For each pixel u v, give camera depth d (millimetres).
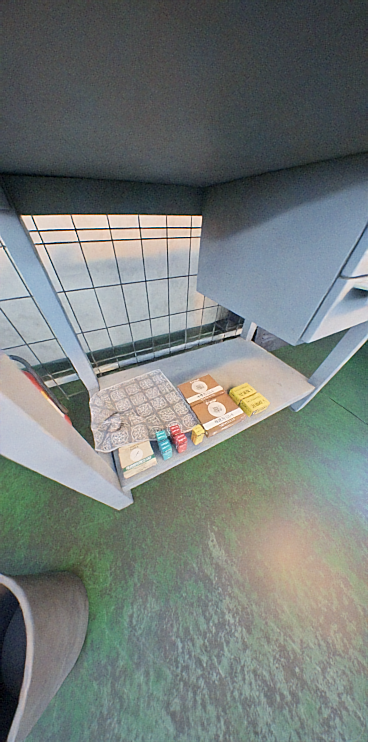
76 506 546
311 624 372
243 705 299
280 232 308
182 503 555
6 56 82
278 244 318
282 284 336
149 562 454
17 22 66
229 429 548
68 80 100
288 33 71
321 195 241
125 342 1257
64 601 319
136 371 757
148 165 269
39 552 464
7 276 755
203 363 800
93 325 1073
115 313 1085
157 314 1224
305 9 61
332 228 243
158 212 432
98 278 920
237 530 504
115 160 246
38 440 177
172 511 539
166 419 574
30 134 164
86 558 458
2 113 129
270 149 201
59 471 233
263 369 769
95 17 66
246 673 326
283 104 121
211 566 448
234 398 621
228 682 319
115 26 70
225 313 1521
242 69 93
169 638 362
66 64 89
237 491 580
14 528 501
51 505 547
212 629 371
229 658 341
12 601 371
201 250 524
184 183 398
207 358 829
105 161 249
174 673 328
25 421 154
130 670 330
